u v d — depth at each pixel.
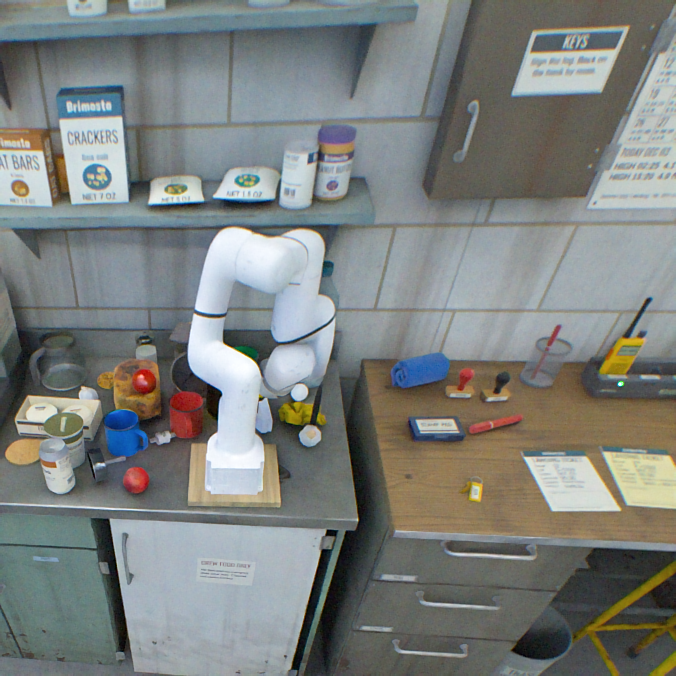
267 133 1.267
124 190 1.266
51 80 1.239
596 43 1.040
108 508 1.310
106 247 1.492
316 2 1.019
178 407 1.463
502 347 1.574
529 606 1.420
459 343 1.579
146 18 1.006
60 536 1.466
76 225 1.256
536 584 1.356
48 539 1.481
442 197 1.249
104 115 1.165
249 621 1.674
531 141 1.158
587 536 1.185
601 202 1.290
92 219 1.243
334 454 1.385
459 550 1.298
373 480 1.444
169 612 1.686
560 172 1.191
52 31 1.029
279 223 1.207
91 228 1.460
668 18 1.006
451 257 1.416
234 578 1.528
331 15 0.972
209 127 1.271
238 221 1.213
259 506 1.282
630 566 1.852
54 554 1.526
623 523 1.201
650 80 1.128
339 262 1.454
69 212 1.264
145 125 1.282
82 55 1.201
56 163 1.287
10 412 1.561
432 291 1.482
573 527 1.201
